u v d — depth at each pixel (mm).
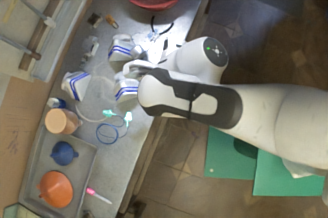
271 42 1791
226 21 1827
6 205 882
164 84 441
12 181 895
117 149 936
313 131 253
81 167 938
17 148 876
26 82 804
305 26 1781
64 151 916
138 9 973
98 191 929
